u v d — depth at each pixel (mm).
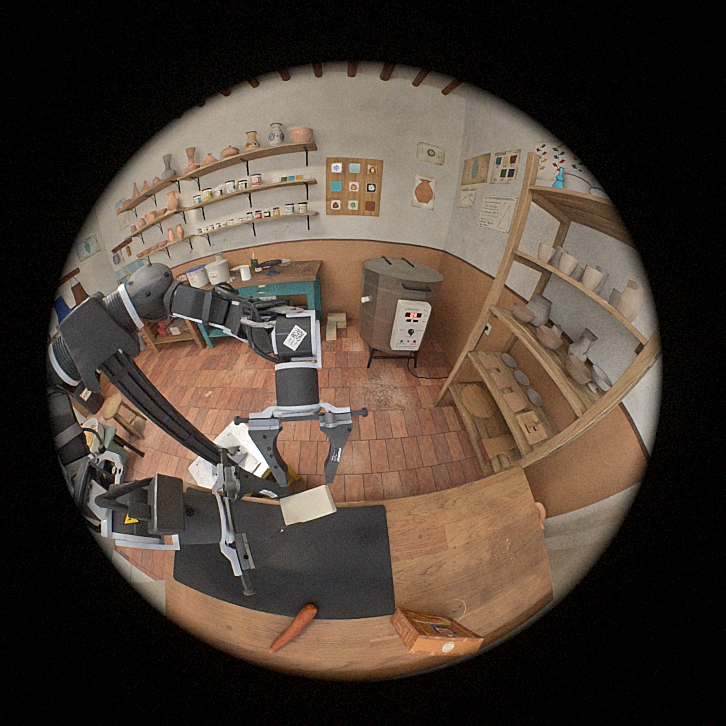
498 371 927
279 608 172
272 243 1623
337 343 2003
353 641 130
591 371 395
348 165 1112
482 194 933
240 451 681
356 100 590
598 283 265
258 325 202
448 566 243
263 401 1438
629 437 212
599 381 349
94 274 832
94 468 62
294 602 187
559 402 642
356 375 1688
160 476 78
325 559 264
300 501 214
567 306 559
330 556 269
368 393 1552
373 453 1194
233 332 294
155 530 52
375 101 595
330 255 1795
